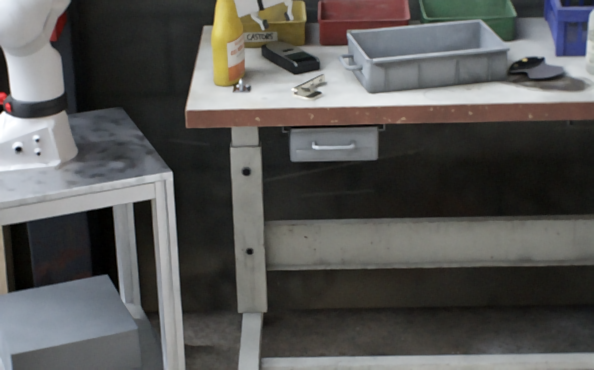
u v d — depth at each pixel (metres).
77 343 3.253
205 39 3.425
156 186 3.094
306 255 3.559
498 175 3.692
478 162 3.678
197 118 3.028
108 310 3.371
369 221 3.503
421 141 3.659
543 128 3.636
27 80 3.078
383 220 3.505
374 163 3.688
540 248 3.533
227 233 3.781
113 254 3.816
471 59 3.075
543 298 3.833
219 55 3.103
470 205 3.728
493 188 3.707
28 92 3.090
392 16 3.466
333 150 3.025
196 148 3.685
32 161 3.137
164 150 3.690
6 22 2.953
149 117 3.654
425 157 3.677
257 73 3.204
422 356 3.415
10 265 3.728
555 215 3.497
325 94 3.073
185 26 3.553
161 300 3.220
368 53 3.220
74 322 3.326
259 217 3.480
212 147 3.683
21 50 3.024
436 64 3.065
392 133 3.653
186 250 3.805
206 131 3.665
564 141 3.648
